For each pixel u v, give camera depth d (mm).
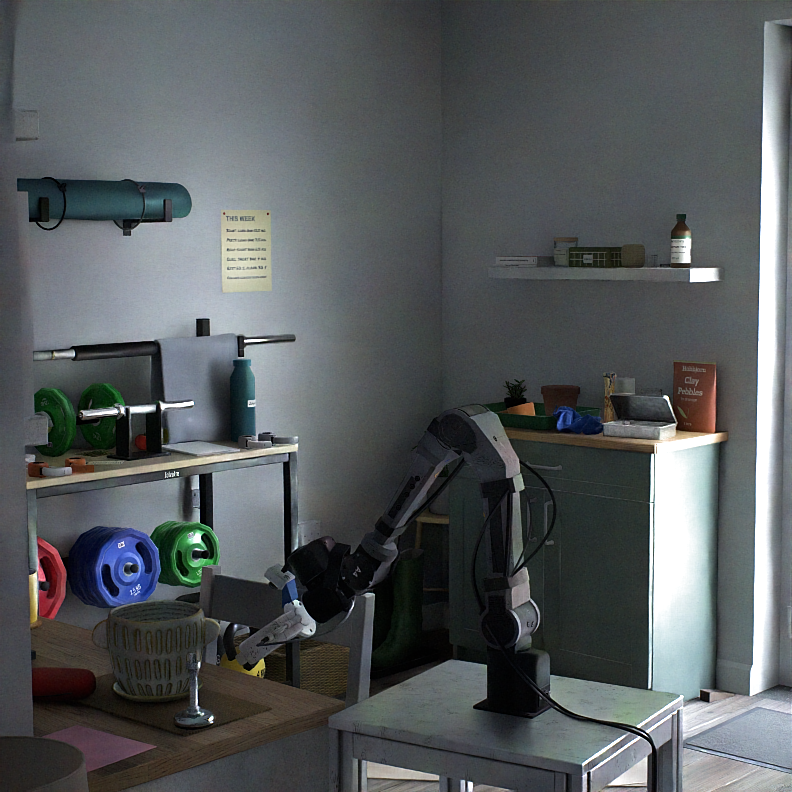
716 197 4897
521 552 2233
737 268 4866
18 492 1749
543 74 5319
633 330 5149
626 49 5083
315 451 5293
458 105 5586
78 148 4521
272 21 5029
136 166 4675
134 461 4267
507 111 5437
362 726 2176
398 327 5552
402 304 5560
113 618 2380
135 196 4450
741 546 4933
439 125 5640
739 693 4963
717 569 4974
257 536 5126
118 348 4393
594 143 5197
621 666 4794
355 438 5430
